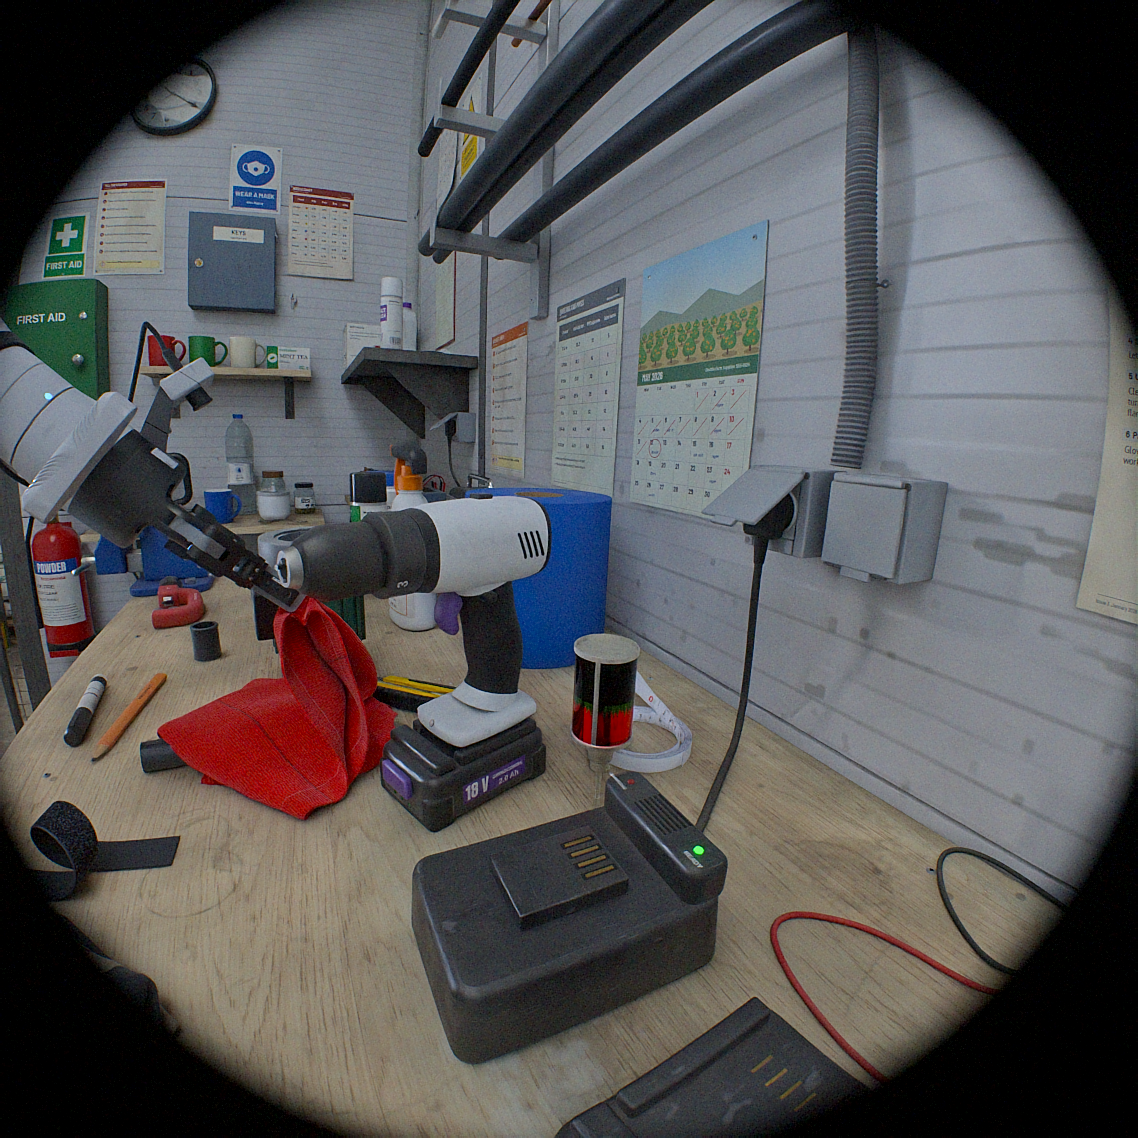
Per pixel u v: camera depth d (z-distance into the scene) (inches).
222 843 13.18
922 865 13.19
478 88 46.85
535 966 8.65
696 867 10.00
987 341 12.80
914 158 13.72
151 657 24.01
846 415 15.90
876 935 11.02
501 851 11.39
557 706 21.77
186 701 20.33
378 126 66.05
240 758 15.42
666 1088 6.58
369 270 70.04
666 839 10.77
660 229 24.85
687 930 9.93
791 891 12.58
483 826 14.76
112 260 56.22
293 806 14.32
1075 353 10.85
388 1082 7.86
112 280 56.89
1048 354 11.45
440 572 13.53
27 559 55.51
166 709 19.57
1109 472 10.40
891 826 14.84
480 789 15.30
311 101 61.70
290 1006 9.07
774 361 19.50
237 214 61.49
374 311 71.52
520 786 16.62
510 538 14.89
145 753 15.39
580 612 25.35
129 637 26.11
